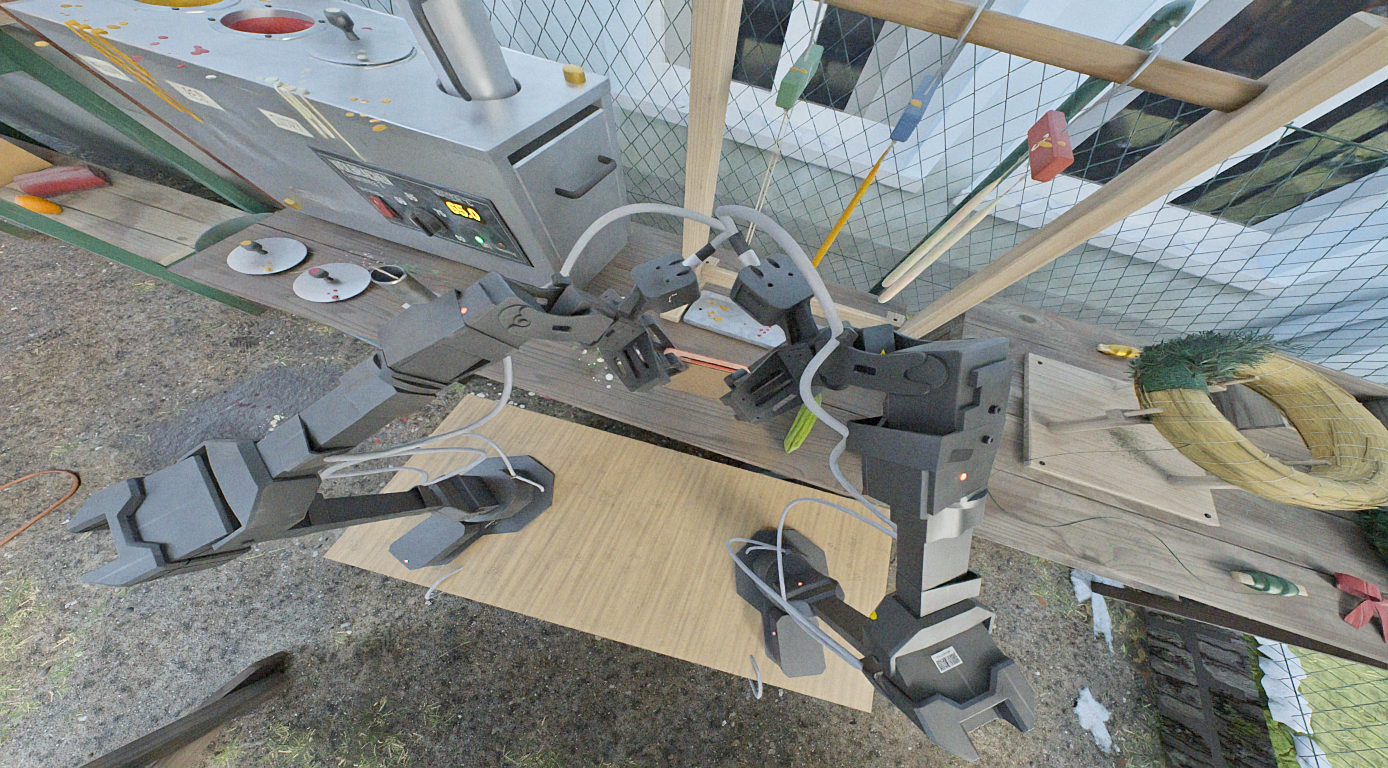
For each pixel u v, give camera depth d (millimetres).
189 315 1270
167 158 966
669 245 746
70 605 869
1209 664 989
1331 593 444
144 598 891
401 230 582
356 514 334
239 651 865
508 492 554
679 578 593
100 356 1164
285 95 362
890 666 213
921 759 919
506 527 592
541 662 923
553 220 488
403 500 395
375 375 199
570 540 601
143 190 1157
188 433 1085
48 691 797
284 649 877
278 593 927
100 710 793
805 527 658
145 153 1456
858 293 743
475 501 492
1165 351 411
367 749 812
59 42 398
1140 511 468
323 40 398
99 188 1140
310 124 395
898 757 915
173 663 842
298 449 201
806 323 200
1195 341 402
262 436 1105
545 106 401
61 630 846
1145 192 293
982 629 233
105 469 1014
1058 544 433
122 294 1278
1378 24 191
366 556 557
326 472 324
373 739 821
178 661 845
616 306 248
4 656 815
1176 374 378
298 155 464
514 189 402
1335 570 460
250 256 595
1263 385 422
